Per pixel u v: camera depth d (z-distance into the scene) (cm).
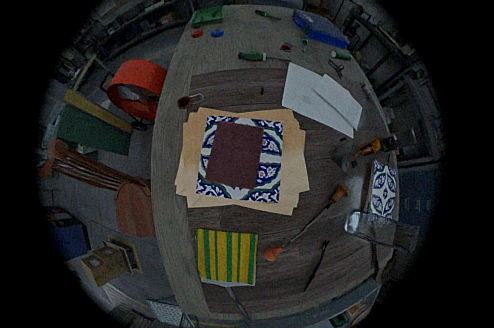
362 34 91.3
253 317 19.3
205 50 38.5
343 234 24.3
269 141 28.5
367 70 106.1
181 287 22.5
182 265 24.4
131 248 92.4
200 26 44.4
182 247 25.6
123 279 78.7
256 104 32.3
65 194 104.4
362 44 100.6
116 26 97.0
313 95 32.6
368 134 29.9
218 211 27.3
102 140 76.9
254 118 30.6
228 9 49.7
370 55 99.5
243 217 26.9
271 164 27.5
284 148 28.9
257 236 24.8
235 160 27.3
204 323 67.9
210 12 48.8
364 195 26.1
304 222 26.0
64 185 108.8
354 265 21.2
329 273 21.8
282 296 21.2
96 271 35.8
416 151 60.8
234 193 26.5
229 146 28.0
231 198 26.3
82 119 51.2
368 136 29.7
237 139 28.3
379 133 29.8
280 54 37.0
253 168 26.8
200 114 31.5
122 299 65.1
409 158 71.3
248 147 27.8
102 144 77.0
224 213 27.2
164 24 154.4
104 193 106.2
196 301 21.3
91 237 90.1
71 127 40.6
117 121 93.7
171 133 31.7
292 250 24.6
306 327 13.3
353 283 19.1
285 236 25.5
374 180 24.5
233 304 21.0
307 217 26.2
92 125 63.4
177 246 25.6
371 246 21.9
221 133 28.7
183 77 35.7
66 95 28.9
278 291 21.8
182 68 36.8
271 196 26.1
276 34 40.5
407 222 44.9
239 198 26.3
